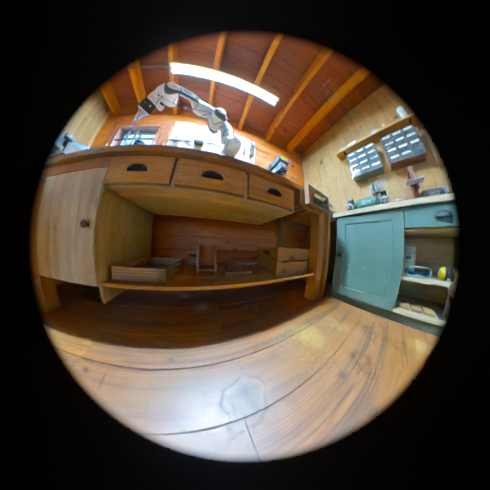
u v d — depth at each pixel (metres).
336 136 0.795
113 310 0.331
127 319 0.324
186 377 0.182
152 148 0.257
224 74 0.340
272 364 0.256
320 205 0.562
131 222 0.436
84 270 0.187
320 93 0.443
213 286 0.431
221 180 0.405
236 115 0.880
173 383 0.151
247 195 0.478
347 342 0.276
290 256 0.679
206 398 0.133
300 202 0.559
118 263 0.347
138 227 0.507
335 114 0.615
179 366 0.212
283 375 0.210
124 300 0.449
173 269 0.497
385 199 0.427
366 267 0.476
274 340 0.371
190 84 0.425
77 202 0.155
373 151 0.450
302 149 1.324
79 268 0.174
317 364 0.224
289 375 0.206
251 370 0.236
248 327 0.458
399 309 0.246
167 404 0.089
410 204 0.207
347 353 0.225
